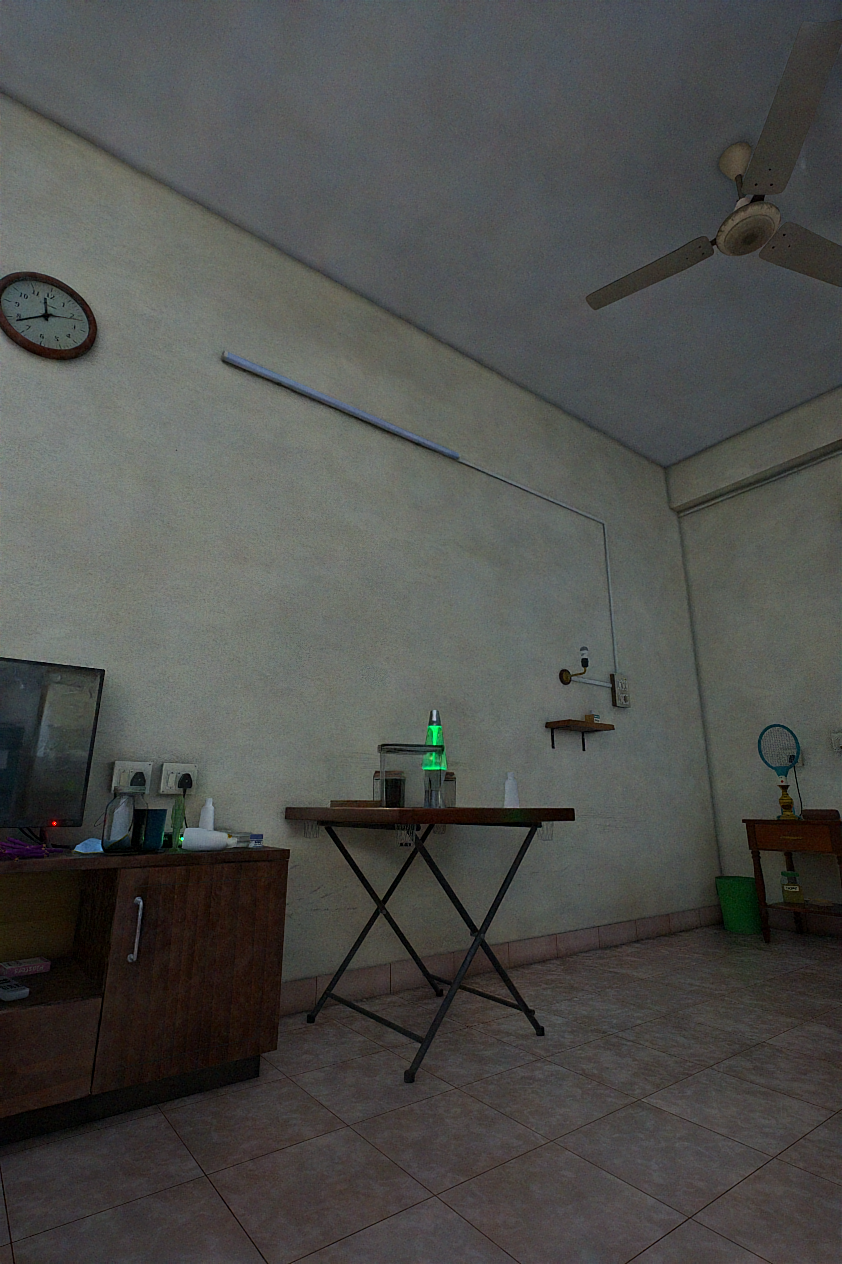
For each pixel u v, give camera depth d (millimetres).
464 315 3055
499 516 3208
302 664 2327
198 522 2198
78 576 1920
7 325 1919
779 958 2774
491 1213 1034
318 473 2564
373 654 2534
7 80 2069
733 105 2136
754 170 2025
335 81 2069
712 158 2311
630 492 4068
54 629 1848
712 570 4126
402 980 2284
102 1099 1348
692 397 3663
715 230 2600
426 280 2852
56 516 1919
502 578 3117
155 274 2307
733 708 3858
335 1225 1003
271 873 1621
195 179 2394
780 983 2382
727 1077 1555
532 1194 1085
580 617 3442
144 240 2310
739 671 3867
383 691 2525
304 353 2657
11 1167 1161
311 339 2697
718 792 3845
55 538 1904
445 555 2908
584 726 3016
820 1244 963
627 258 2734
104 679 1902
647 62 2013
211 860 1536
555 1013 2031
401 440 2896
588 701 3324
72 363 2050
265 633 2262
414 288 2896
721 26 1920
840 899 3238
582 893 2975
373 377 2875
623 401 3701
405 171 2362
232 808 2053
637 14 1891
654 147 2273
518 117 2175
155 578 2063
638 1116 1358
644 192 2440
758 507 3946
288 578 2370
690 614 4201
